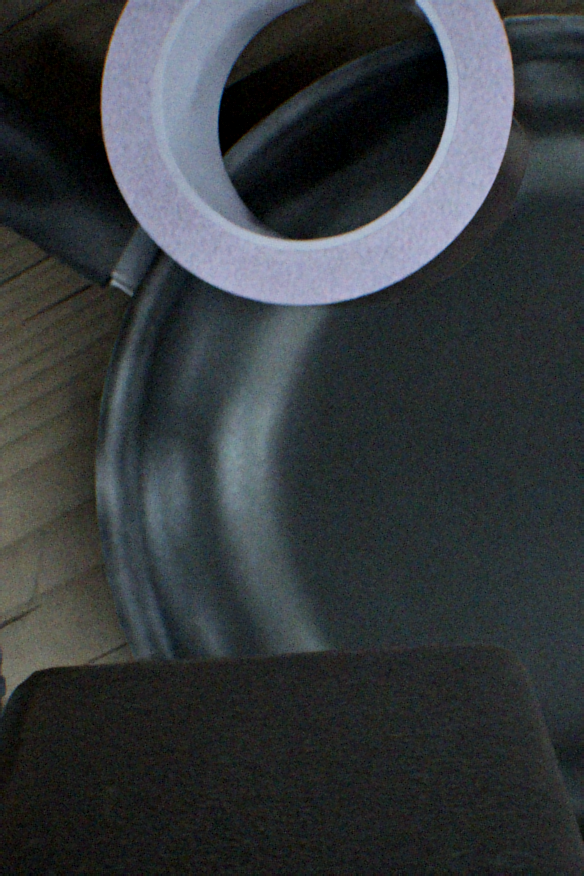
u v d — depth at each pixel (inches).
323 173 18.20
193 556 18.59
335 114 17.59
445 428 18.71
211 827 3.81
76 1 19.29
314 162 18.04
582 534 18.51
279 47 18.97
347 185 18.39
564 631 18.58
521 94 15.90
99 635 19.44
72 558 19.47
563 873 3.59
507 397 18.60
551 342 18.51
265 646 18.78
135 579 17.92
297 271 15.57
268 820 3.83
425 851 3.67
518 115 15.68
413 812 3.84
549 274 18.51
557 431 18.52
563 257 18.49
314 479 18.96
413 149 18.30
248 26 17.04
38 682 4.62
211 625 18.53
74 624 19.48
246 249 15.60
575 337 18.48
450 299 18.68
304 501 18.98
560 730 18.64
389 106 17.80
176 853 3.70
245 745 4.19
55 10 19.33
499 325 18.60
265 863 3.65
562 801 3.93
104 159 17.78
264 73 19.00
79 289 19.37
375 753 4.13
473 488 18.67
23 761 4.15
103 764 4.12
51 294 19.42
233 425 18.84
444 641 18.79
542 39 17.14
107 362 19.35
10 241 19.47
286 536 19.00
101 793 3.98
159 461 18.33
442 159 15.34
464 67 15.25
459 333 18.67
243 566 18.87
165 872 3.62
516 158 16.22
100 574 19.42
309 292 15.57
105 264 17.89
